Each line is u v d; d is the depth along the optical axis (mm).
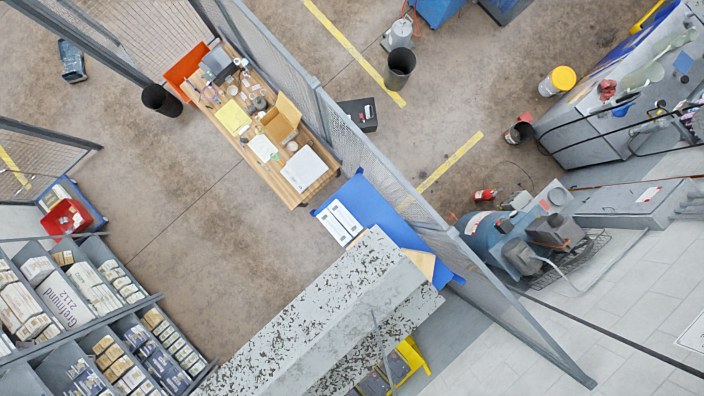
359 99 3536
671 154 2494
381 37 3846
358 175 2260
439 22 3561
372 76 3823
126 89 3814
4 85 3818
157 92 3599
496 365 2095
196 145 3782
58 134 3151
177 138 3786
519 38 3847
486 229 2678
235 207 3748
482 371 2146
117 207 3747
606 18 3861
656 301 1604
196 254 3722
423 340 3069
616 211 2226
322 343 749
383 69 3828
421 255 2074
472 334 2567
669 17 2937
